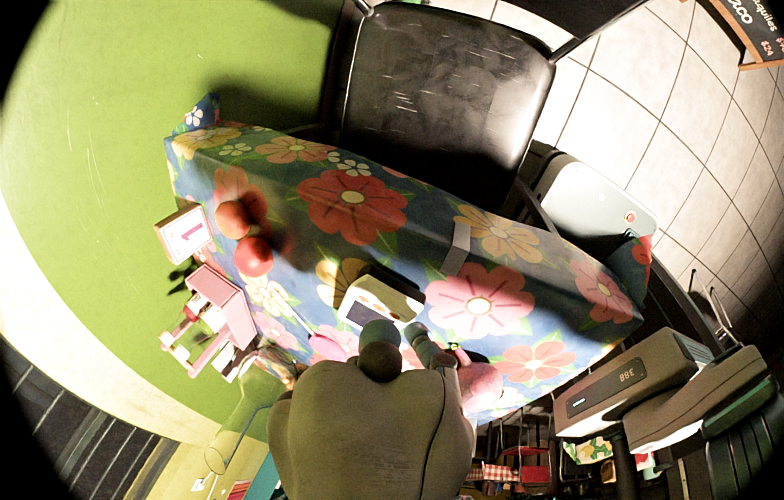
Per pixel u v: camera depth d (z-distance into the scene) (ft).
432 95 1.313
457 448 0.226
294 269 0.972
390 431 0.225
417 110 1.384
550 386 1.015
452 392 0.297
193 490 1.300
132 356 0.931
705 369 0.351
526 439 8.291
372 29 1.160
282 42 1.558
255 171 0.771
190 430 1.558
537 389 1.053
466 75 1.200
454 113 1.340
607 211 1.937
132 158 0.788
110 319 0.759
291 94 2.061
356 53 1.274
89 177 0.525
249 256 0.808
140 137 0.795
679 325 1.001
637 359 0.749
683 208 2.160
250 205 0.847
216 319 1.098
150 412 1.020
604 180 1.807
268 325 1.407
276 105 1.935
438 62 1.196
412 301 0.739
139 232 0.977
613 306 0.695
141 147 0.828
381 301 0.764
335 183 0.829
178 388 1.447
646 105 1.796
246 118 1.649
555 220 2.160
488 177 1.498
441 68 1.212
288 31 1.538
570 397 1.049
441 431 0.236
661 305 1.250
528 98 1.177
